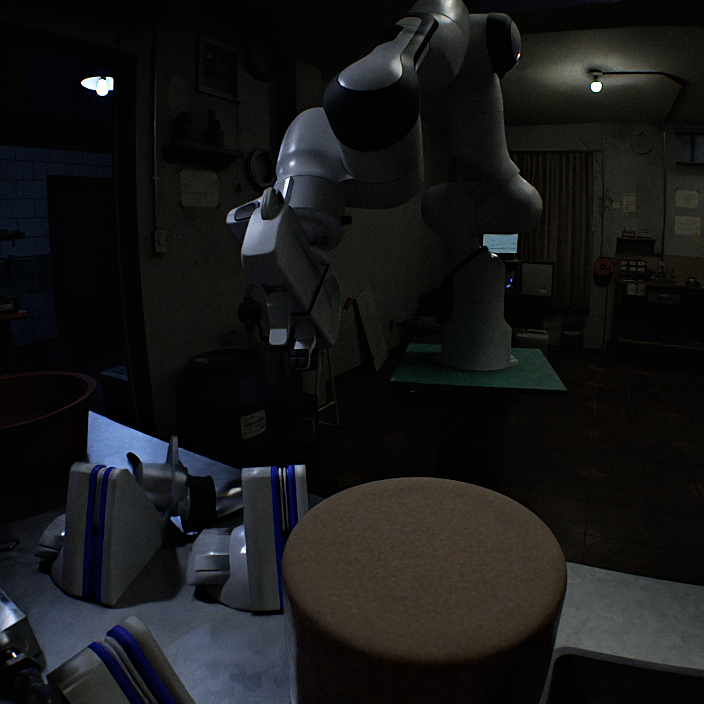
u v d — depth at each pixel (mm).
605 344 4845
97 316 4910
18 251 3960
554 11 1855
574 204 4666
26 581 330
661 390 3382
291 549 124
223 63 2215
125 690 168
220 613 324
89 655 167
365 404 3311
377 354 4112
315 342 488
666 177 4154
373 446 2611
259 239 375
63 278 4485
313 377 3153
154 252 2054
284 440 2705
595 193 4589
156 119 1944
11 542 370
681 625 274
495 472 965
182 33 1970
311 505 490
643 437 2534
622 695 215
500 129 795
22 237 3979
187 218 2206
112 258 5011
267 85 2584
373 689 90
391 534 132
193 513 401
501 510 140
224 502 450
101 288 4919
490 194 834
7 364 3509
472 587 108
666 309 4422
